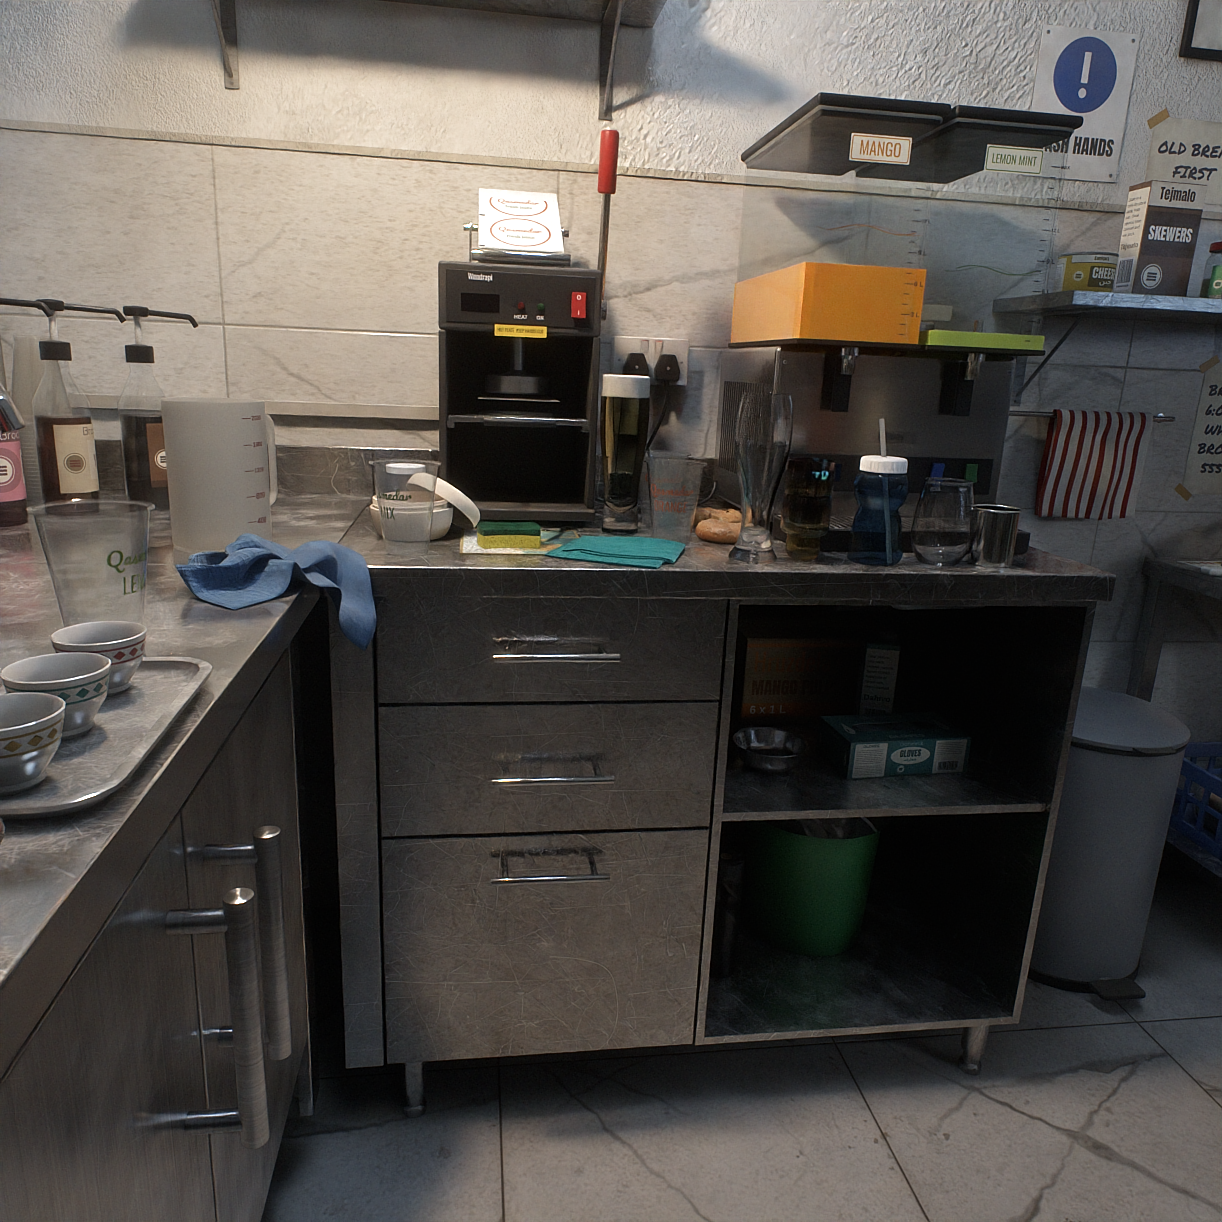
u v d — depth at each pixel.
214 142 1.565
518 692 1.252
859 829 1.569
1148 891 1.776
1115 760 1.678
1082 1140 1.449
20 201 1.551
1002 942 1.555
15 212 1.554
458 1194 1.308
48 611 0.896
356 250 1.644
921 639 1.842
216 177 1.583
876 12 1.663
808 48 1.662
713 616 1.263
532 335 1.409
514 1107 1.465
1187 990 1.824
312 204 1.615
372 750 1.244
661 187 1.689
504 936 1.349
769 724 1.713
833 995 1.559
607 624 1.245
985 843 1.608
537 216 1.468
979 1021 1.518
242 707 0.762
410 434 1.741
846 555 1.355
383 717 1.234
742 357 1.600
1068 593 1.298
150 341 1.636
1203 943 1.982
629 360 1.701
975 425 1.497
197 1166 0.743
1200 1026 1.722
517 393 1.482
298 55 1.552
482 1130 1.418
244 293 1.637
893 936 1.731
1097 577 1.298
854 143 1.283
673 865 1.358
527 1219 1.274
